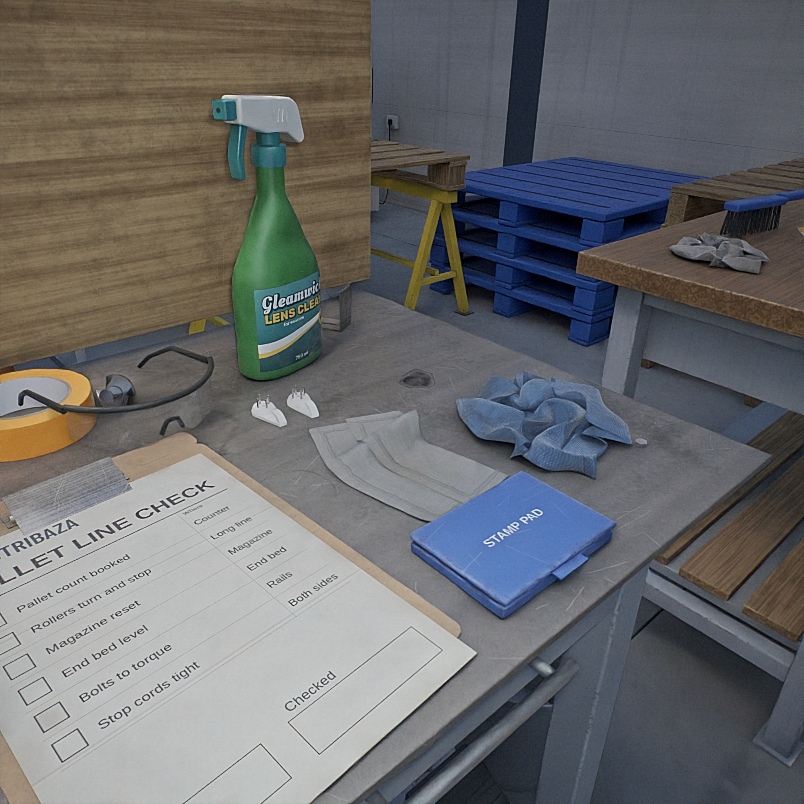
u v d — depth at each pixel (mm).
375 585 438
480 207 3424
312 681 372
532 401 636
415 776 490
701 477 563
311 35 759
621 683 1405
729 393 2599
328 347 784
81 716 350
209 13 678
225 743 338
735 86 3346
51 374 638
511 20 4169
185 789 317
